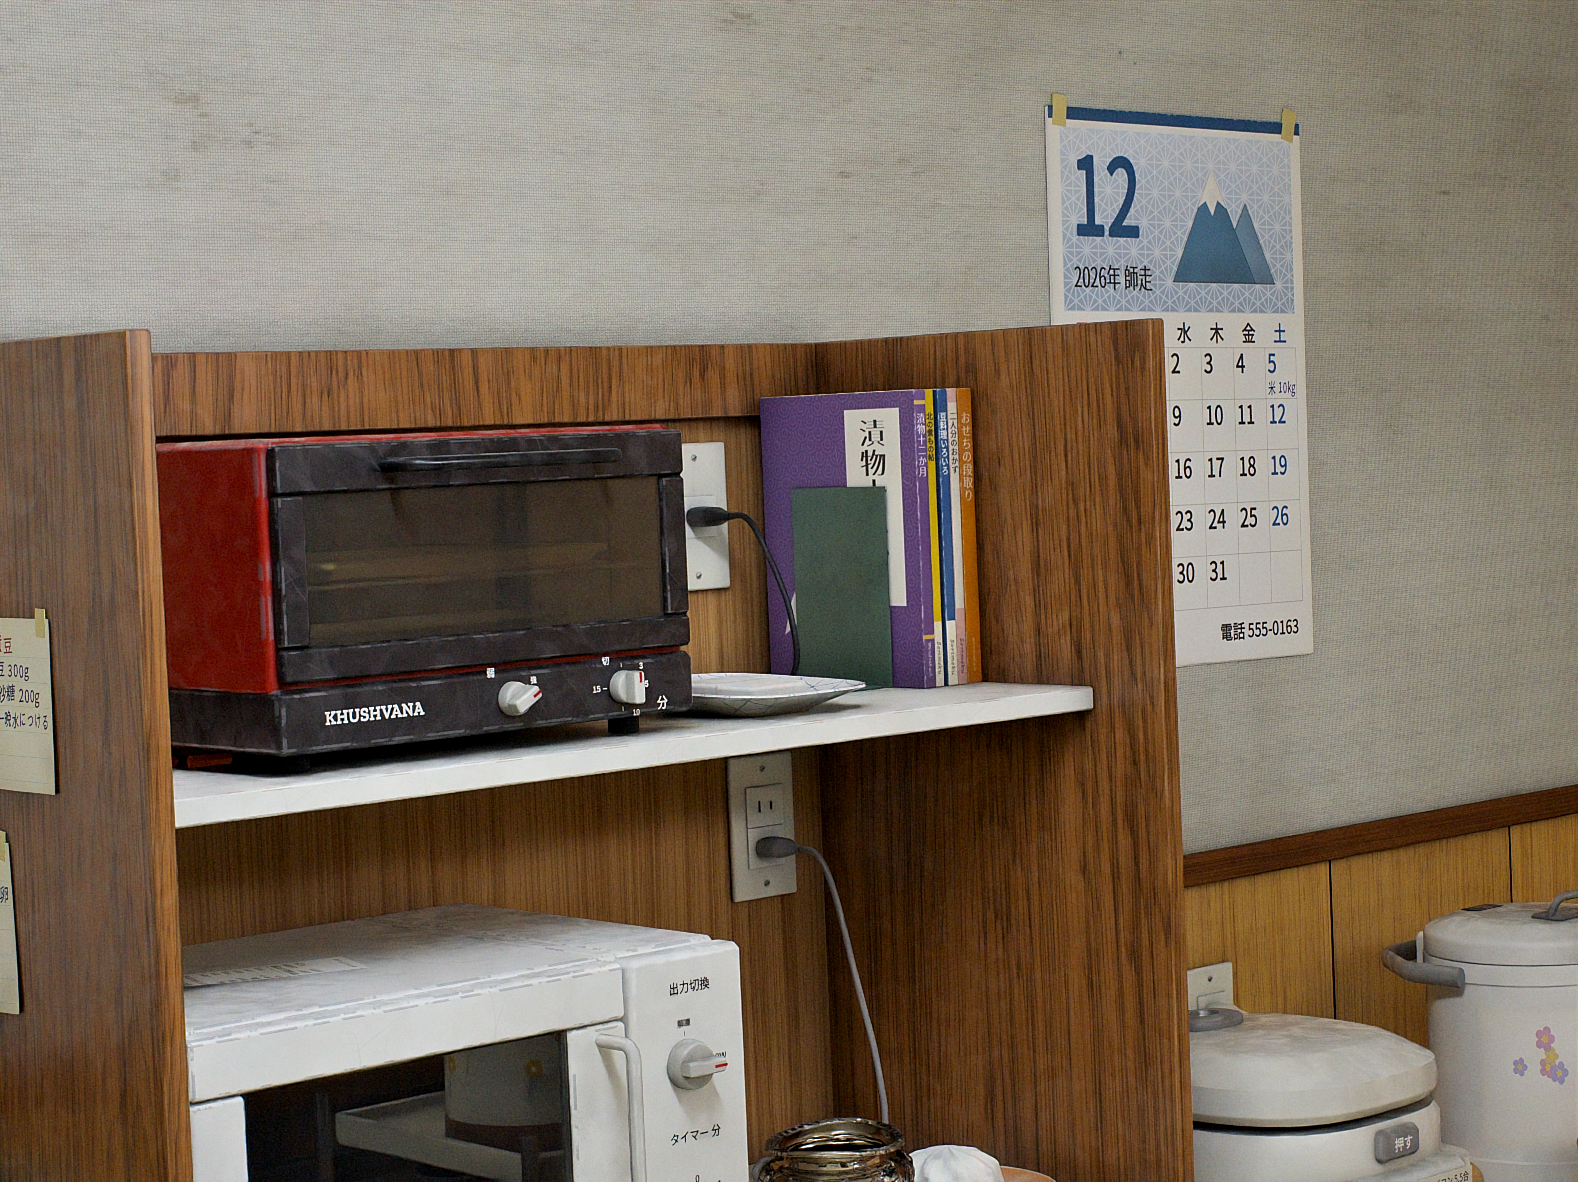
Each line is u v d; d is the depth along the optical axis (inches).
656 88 108.61
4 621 81.21
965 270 118.59
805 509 108.42
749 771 110.60
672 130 109.10
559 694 90.20
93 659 78.16
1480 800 140.14
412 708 86.83
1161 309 125.76
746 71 111.32
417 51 102.00
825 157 113.84
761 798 110.86
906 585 105.20
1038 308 121.22
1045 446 104.18
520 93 104.75
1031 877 105.83
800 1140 97.85
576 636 90.44
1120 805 102.73
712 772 109.81
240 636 85.11
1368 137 134.60
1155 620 101.16
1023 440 104.89
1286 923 131.28
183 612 87.13
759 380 110.15
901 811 110.19
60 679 79.40
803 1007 112.70
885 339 109.36
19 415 80.09
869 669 106.59
